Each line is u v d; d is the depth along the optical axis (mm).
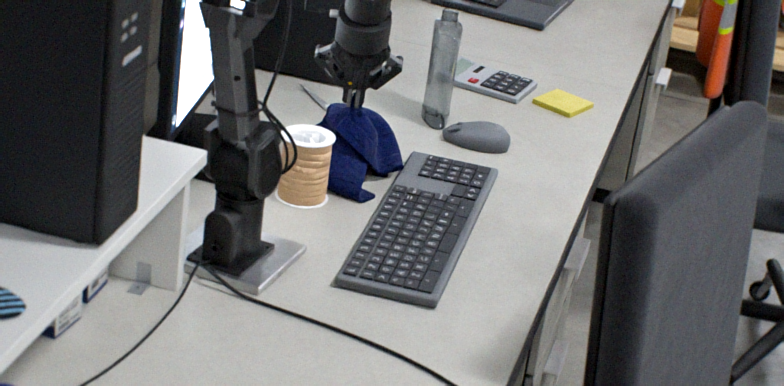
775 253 4101
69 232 1772
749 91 3133
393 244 2239
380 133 2492
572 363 3503
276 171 2124
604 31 3191
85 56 1682
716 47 3082
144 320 2021
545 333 2729
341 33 2288
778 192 3251
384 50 2322
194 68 2258
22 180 1763
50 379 1879
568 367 3487
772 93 5120
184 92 2227
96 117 1707
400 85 2810
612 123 2775
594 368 1978
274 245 2202
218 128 2101
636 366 1945
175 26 2119
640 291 1901
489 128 2596
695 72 5201
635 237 1875
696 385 2185
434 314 2123
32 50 1696
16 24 1690
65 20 1672
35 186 1761
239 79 2017
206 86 2353
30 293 1674
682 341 2076
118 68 1696
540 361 2772
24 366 1896
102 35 1667
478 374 2004
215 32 1985
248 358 1973
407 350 2034
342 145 2420
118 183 1772
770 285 3824
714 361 2235
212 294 2099
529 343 2114
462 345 2061
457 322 2111
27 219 1781
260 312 2073
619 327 1922
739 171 2114
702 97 5010
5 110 1734
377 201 2398
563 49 3070
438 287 2153
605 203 1898
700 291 2091
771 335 3450
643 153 4396
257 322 2051
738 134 2091
